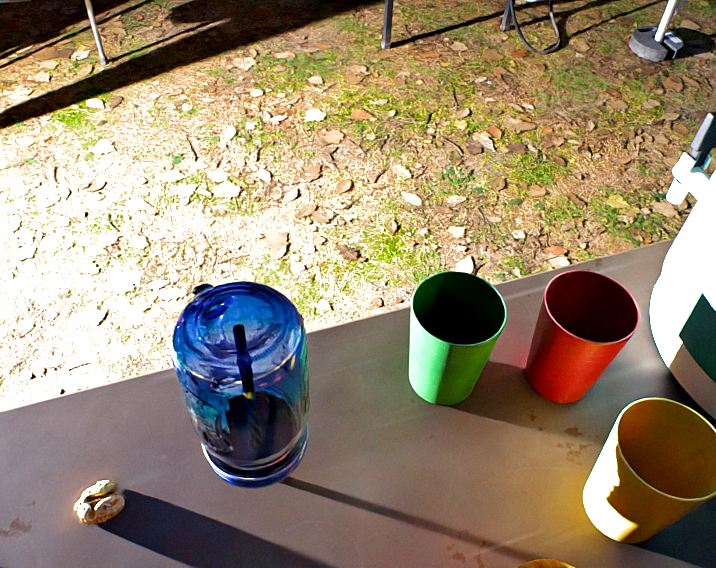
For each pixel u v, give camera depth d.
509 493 0.509
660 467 0.494
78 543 0.470
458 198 2.014
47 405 0.542
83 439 0.523
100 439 0.524
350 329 0.606
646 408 0.461
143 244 1.829
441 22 2.735
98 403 0.545
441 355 0.493
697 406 0.568
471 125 2.268
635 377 0.585
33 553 0.465
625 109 2.369
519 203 2.012
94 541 0.472
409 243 1.879
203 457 0.518
